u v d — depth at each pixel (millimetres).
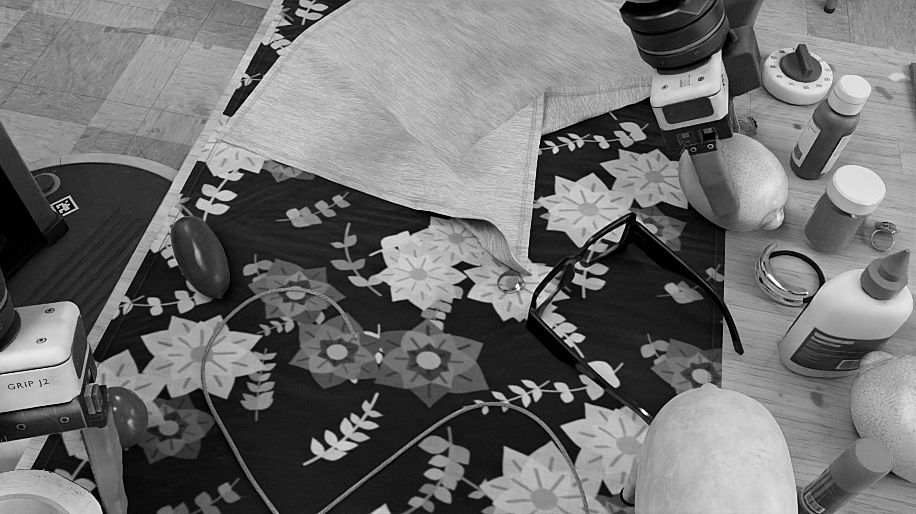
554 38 822
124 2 1954
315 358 603
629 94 771
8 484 438
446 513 541
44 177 1290
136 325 612
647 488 445
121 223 1254
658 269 664
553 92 768
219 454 557
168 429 566
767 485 399
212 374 591
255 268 646
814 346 579
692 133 581
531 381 600
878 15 2063
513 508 545
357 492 546
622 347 621
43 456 551
